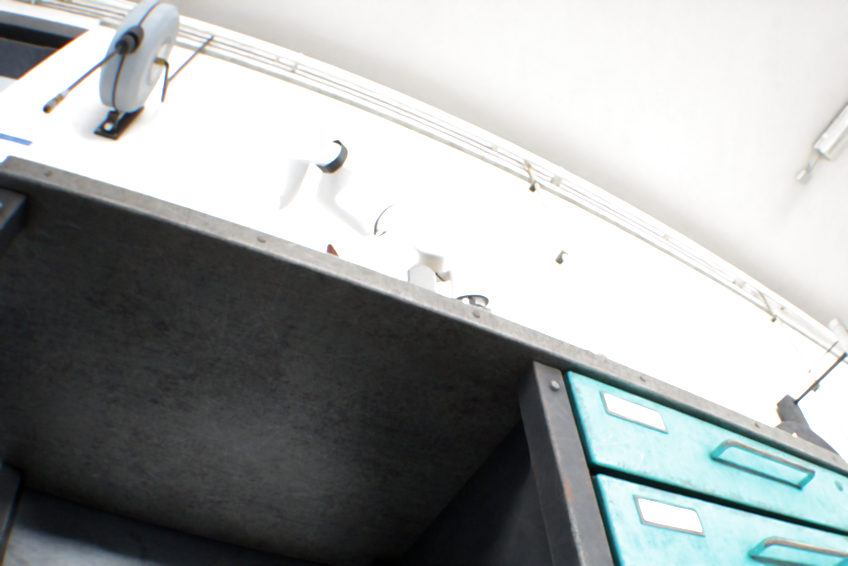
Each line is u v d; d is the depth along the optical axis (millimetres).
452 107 2981
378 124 2606
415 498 1001
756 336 3440
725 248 3864
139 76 1434
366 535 1063
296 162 1140
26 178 502
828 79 2986
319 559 1105
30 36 1843
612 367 872
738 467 916
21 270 579
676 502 765
